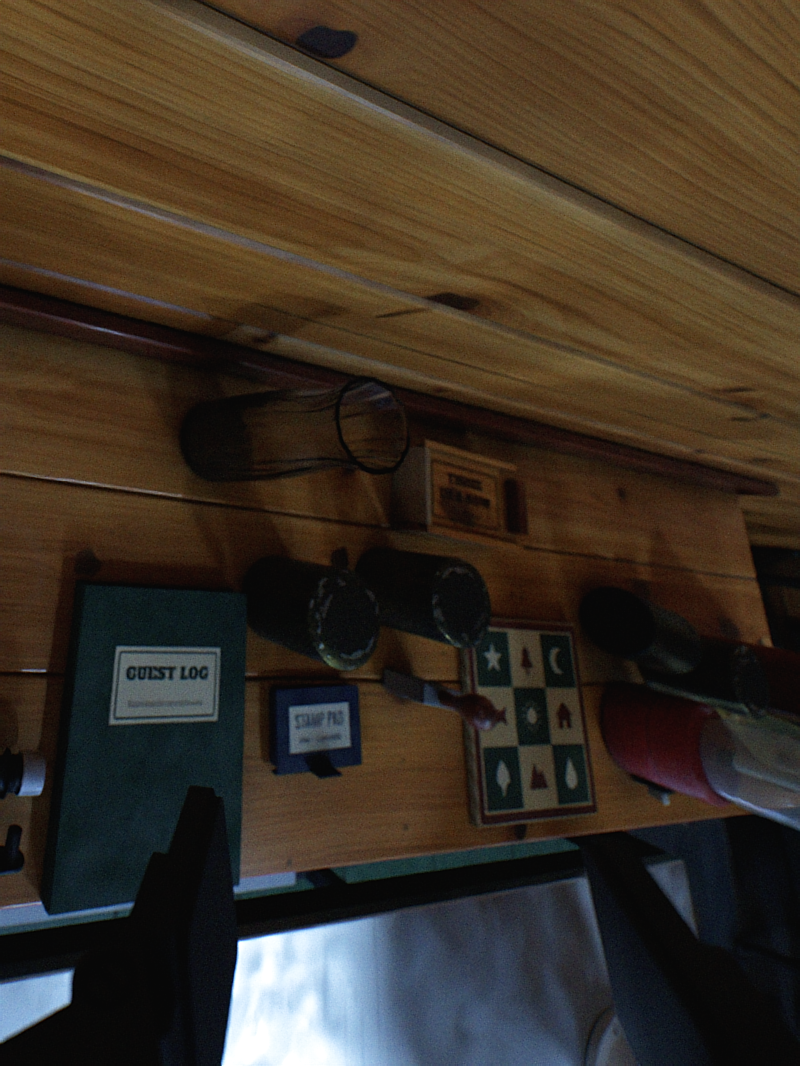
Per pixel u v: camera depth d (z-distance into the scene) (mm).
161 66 216
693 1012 72
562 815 599
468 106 217
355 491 611
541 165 245
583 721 646
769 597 2436
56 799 412
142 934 98
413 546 624
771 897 1961
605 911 95
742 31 174
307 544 570
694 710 616
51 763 428
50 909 388
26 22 204
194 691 465
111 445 513
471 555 655
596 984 591
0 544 453
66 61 220
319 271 371
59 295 471
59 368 512
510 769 587
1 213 346
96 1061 74
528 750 603
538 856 657
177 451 538
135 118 247
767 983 1847
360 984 494
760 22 171
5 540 456
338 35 193
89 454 503
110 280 427
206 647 479
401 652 582
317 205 295
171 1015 84
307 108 228
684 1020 74
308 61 211
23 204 332
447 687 547
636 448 766
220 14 197
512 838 577
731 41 178
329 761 504
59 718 438
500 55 193
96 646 444
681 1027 75
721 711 732
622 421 640
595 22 177
